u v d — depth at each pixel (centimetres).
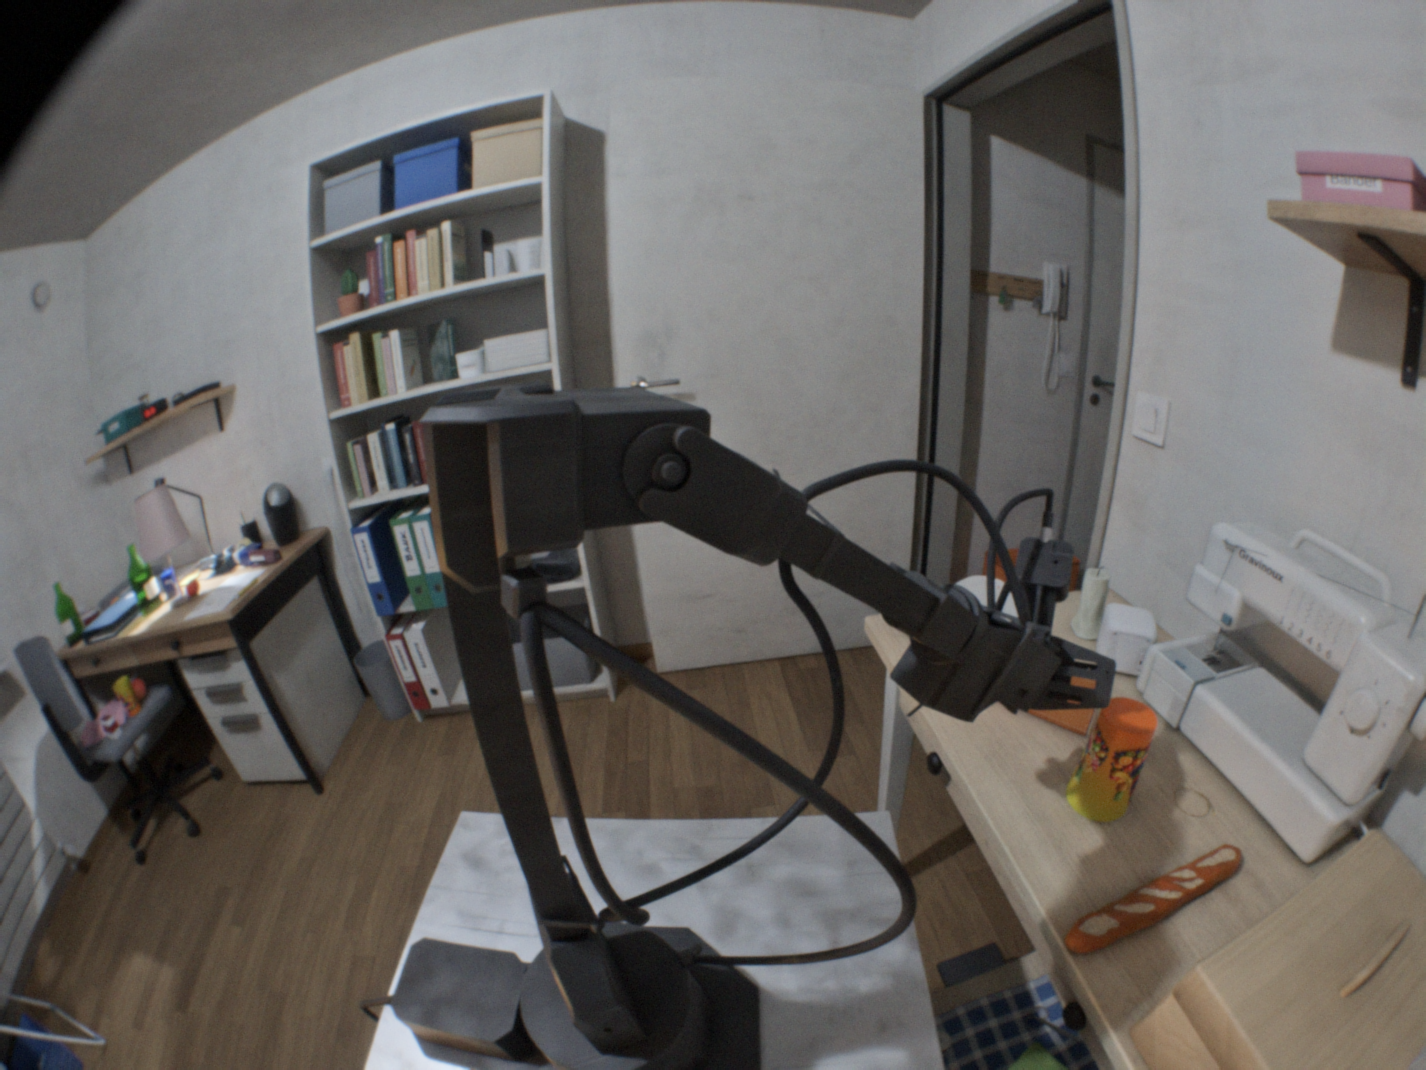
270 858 117.9
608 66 114.5
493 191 111.2
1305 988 25.5
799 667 217.2
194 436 126.3
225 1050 60.8
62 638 86.4
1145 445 93.5
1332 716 46.2
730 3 109.2
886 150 137.9
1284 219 36.7
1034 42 82.5
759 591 205.7
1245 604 61.4
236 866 110.9
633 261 141.9
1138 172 72.1
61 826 69.8
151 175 57.3
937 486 204.2
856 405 180.0
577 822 18.0
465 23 85.4
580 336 161.0
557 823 55.5
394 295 118.1
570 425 13.7
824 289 158.7
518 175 111.1
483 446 14.7
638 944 36.1
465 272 132.7
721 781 165.9
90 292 67.6
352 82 85.9
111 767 108.5
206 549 148.0
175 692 161.4
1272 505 67.6
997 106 143.2
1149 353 86.5
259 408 134.1
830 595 213.0
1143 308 84.5
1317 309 50.1
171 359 107.2
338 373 124.6
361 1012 86.8
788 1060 35.3
